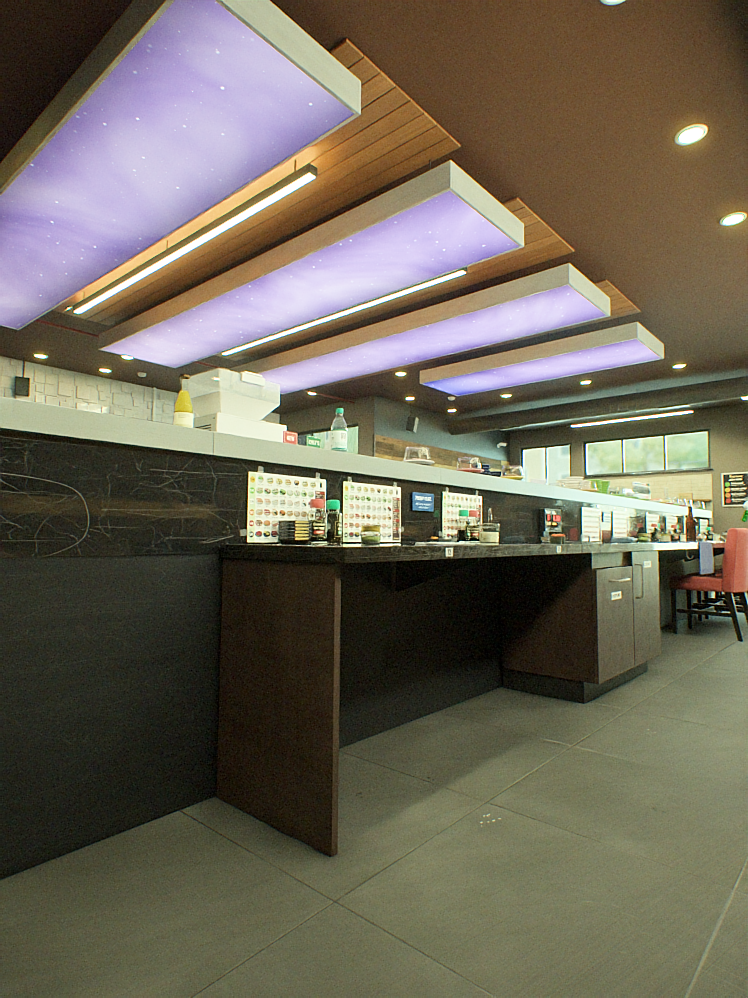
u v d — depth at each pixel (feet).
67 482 4.664
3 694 4.287
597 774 6.140
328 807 4.564
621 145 11.110
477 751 6.754
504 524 9.949
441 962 3.431
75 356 24.417
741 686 9.884
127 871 4.331
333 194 12.620
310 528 6.179
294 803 4.818
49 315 19.892
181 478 5.415
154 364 25.436
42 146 9.778
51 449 4.585
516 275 16.557
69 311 19.375
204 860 4.473
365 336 19.329
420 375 24.461
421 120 10.385
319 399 31.665
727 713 8.347
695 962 3.464
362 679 7.156
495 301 16.149
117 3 8.267
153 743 5.125
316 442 7.513
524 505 10.525
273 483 6.182
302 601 4.893
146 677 5.098
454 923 3.770
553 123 10.526
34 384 25.395
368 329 19.257
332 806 4.544
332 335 21.569
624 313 19.185
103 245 13.087
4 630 4.306
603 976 3.341
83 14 8.449
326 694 4.647
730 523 32.277
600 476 36.998
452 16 8.406
